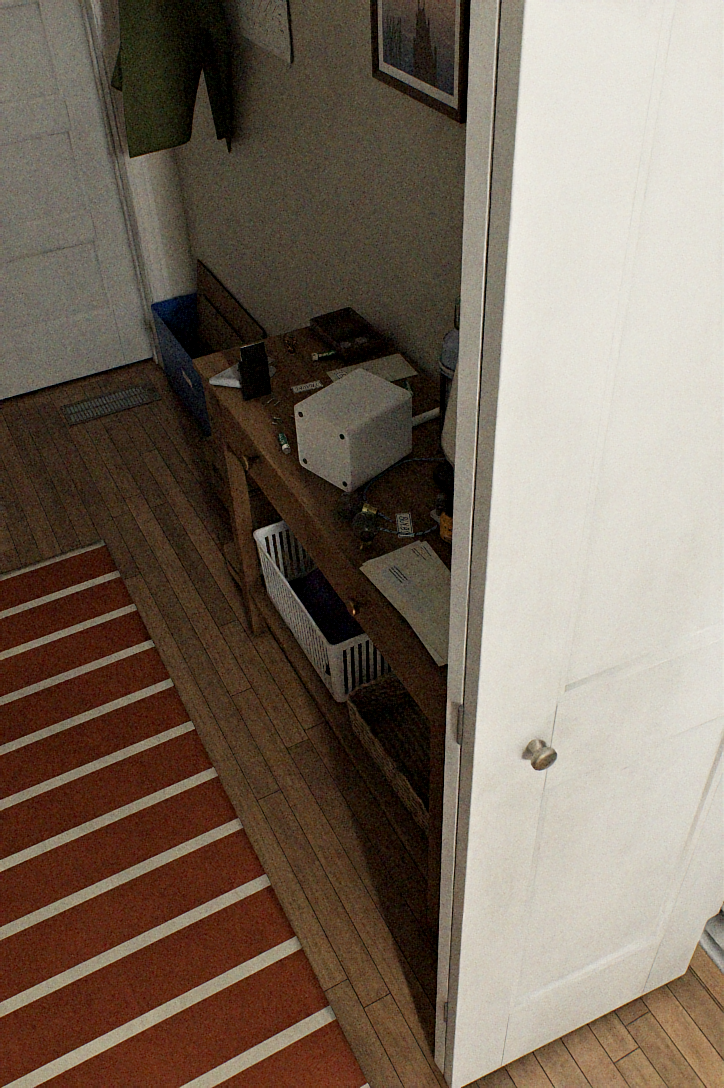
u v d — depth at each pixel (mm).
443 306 1802
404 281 1911
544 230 634
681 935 1633
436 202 1698
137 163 2987
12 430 3228
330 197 2093
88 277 3254
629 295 714
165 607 2569
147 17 2200
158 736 2244
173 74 2259
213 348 3190
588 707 1038
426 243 1780
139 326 3436
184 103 2317
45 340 3302
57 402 3348
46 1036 1745
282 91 2133
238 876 1969
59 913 1923
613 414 786
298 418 1623
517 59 559
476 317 701
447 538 1518
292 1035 1731
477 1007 1446
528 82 565
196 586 2626
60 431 3212
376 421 1582
